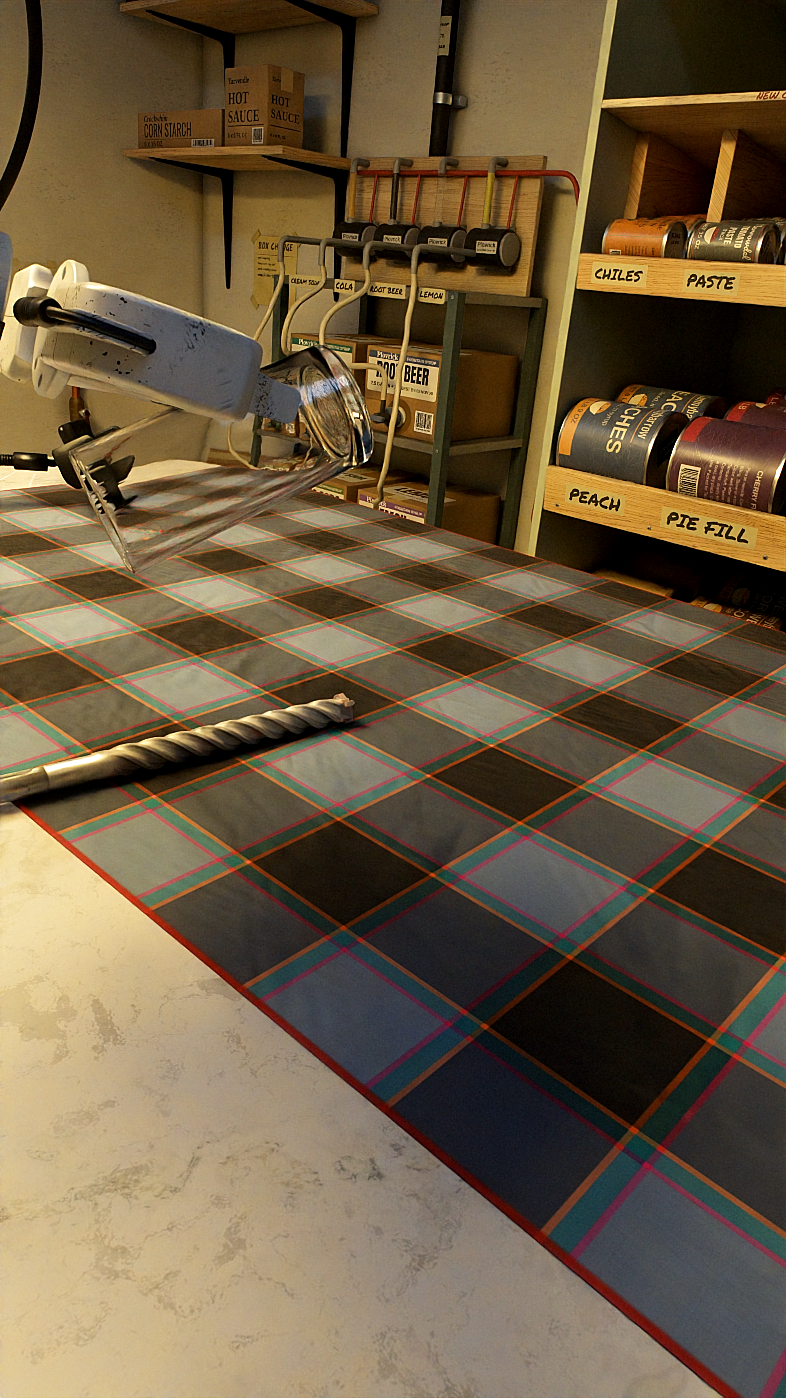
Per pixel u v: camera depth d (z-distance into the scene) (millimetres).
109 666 828
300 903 543
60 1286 334
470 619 1018
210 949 501
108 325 354
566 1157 399
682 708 844
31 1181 370
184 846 586
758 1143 414
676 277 1429
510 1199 378
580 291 1561
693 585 1885
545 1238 364
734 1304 346
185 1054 435
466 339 2523
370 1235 361
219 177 2943
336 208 2683
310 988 480
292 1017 460
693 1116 424
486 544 1313
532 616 1044
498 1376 318
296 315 2927
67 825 596
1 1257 342
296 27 2647
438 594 1089
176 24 2689
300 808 637
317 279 2346
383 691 826
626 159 1534
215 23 2695
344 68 2546
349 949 509
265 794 650
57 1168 376
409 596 1074
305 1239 357
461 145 2387
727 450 1457
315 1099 417
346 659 886
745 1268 360
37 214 2712
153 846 583
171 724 735
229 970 487
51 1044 434
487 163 2236
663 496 1526
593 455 1602
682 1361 326
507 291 2286
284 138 2482
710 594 1942
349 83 2568
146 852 576
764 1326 340
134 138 2848
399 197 2431
